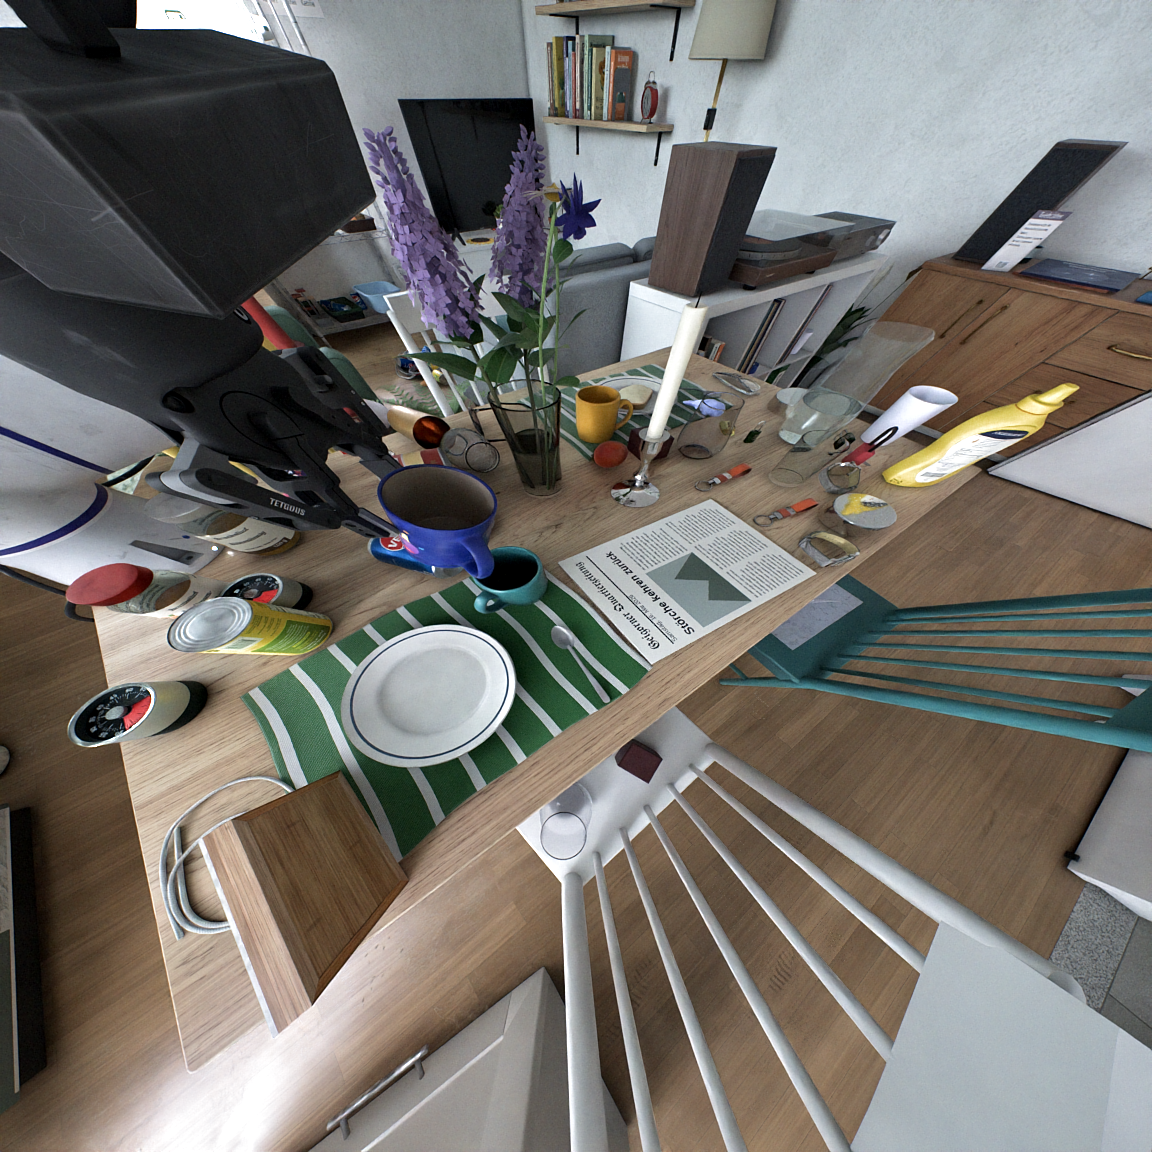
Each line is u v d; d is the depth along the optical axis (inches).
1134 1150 5.15
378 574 16.44
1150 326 37.24
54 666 40.65
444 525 11.56
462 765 11.85
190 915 9.65
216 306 2.27
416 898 9.99
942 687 16.86
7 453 10.55
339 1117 22.33
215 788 11.47
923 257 53.00
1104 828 31.73
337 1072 24.31
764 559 16.91
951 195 47.32
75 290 2.14
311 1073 24.28
